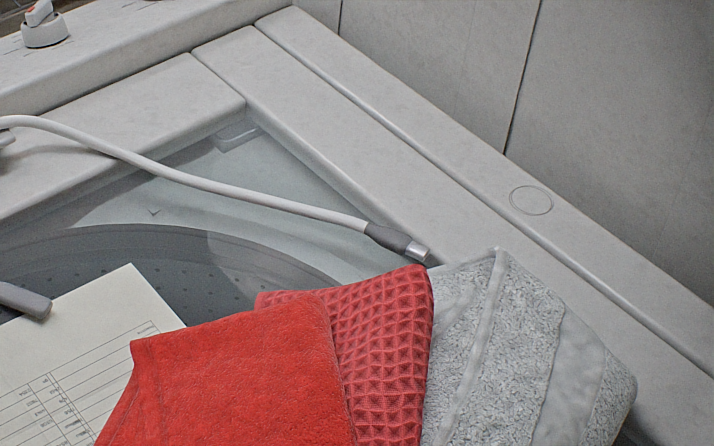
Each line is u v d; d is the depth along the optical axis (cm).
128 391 63.8
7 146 78.2
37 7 83.9
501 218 73.7
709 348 66.3
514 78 78.1
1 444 61.7
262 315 61.2
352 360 58.5
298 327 59.5
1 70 81.7
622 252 71.8
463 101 83.4
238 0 87.2
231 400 58.4
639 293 69.3
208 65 85.3
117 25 85.6
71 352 66.3
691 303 68.8
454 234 72.6
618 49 69.9
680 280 73.4
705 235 70.2
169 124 80.1
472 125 83.7
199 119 80.6
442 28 82.2
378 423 56.0
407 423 55.7
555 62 74.6
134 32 83.4
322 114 81.0
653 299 69.0
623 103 71.3
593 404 59.1
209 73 84.3
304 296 61.1
